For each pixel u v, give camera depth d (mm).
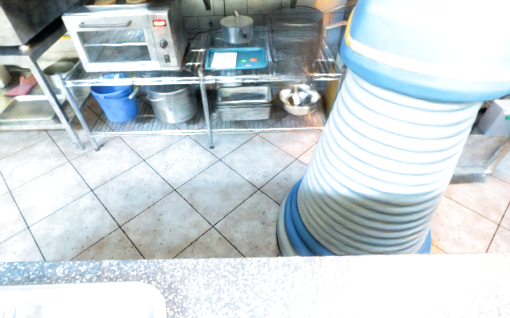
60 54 1958
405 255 293
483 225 1305
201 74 1368
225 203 1422
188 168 1594
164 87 1536
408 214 801
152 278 282
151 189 1494
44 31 1456
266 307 261
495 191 1438
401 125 647
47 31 1455
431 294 266
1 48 1324
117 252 1251
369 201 794
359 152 738
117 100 1556
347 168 789
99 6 1238
